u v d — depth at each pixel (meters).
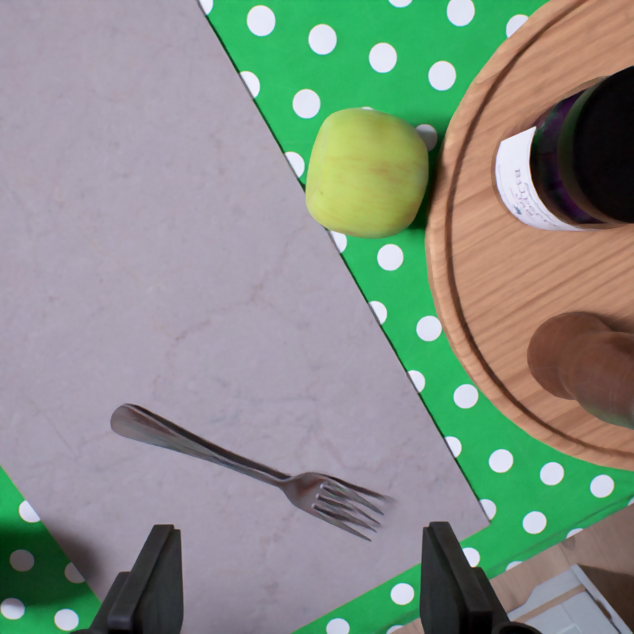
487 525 0.402
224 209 0.356
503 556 0.409
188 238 0.358
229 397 0.378
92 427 0.379
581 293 0.337
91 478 0.385
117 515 0.390
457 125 0.312
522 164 0.270
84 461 0.383
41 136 0.344
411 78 0.348
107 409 0.377
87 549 0.394
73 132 0.345
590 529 1.238
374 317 0.372
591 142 0.227
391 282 0.370
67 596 0.402
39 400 0.374
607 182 0.230
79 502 0.388
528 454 0.395
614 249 0.333
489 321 0.338
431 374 0.382
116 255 0.359
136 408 0.374
